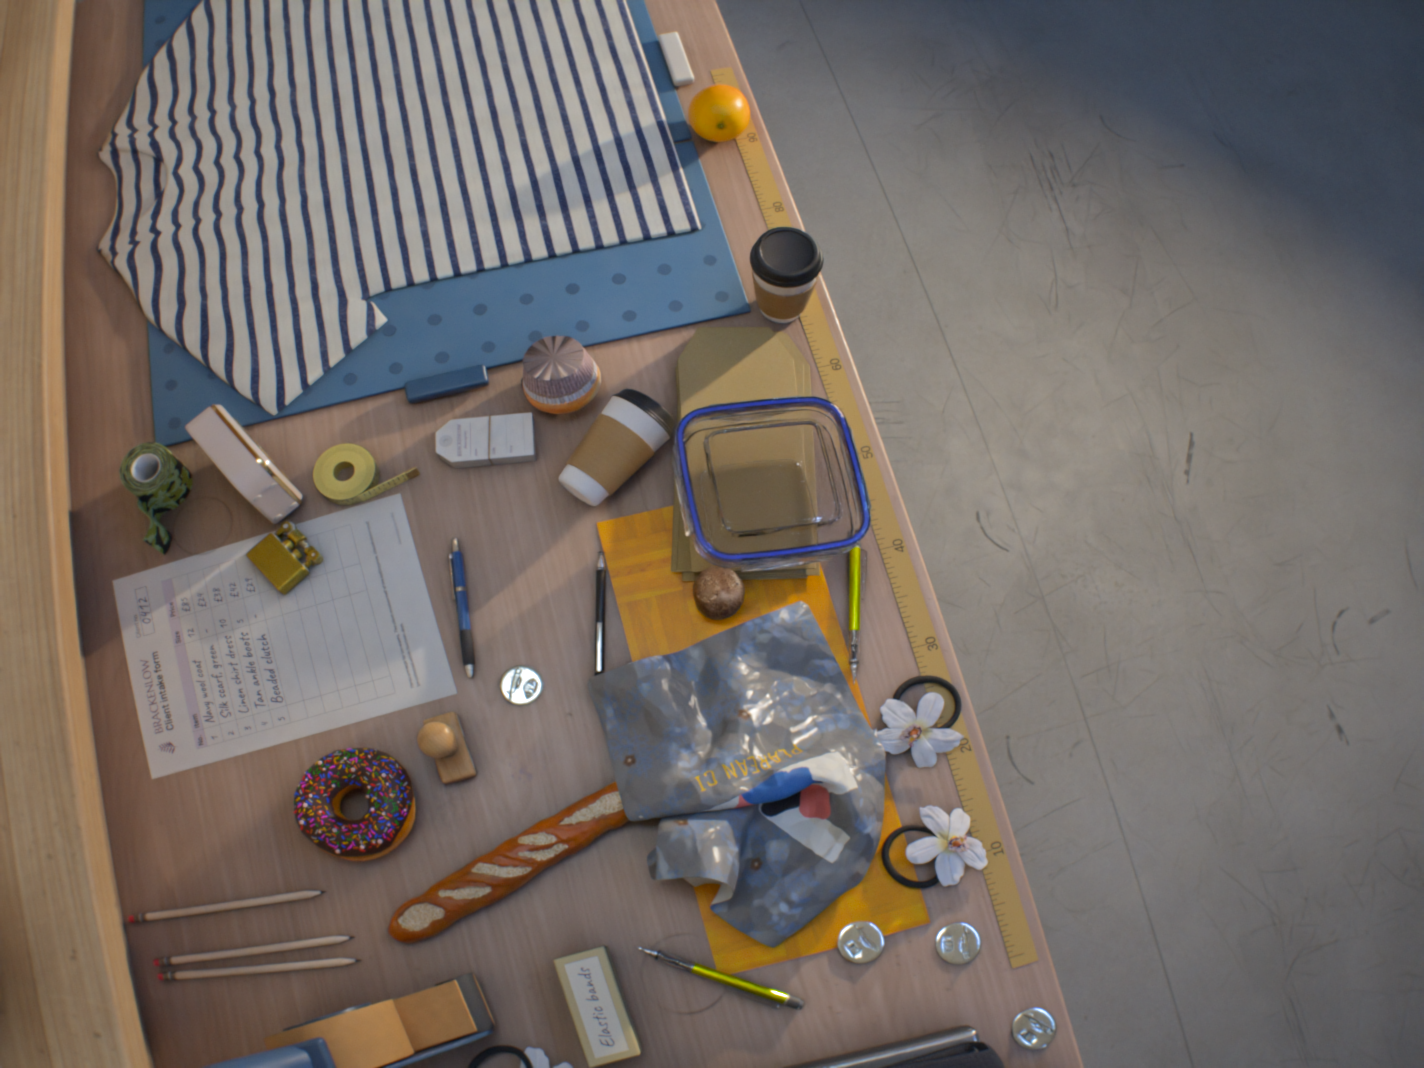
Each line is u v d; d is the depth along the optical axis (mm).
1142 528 2051
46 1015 527
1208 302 2210
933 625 1071
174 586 1083
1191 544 2040
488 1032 923
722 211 1222
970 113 2362
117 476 1123
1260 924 1810
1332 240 2267
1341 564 2026
